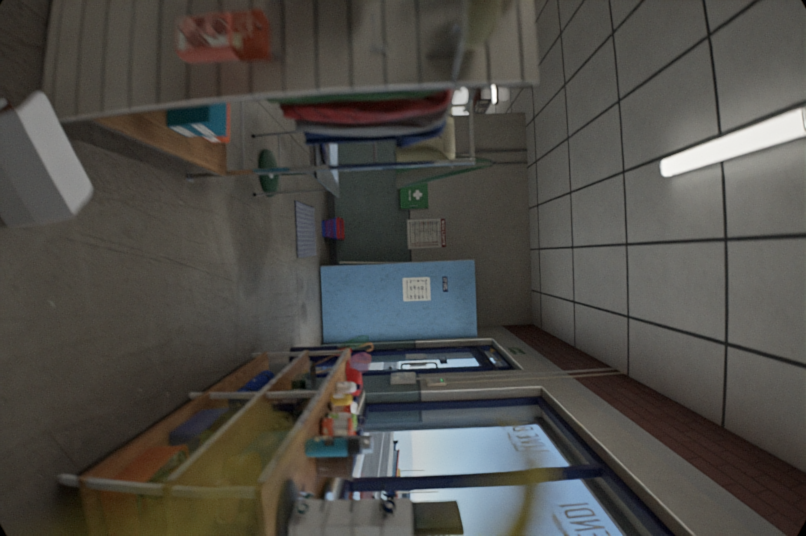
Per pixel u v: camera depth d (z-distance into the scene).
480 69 1.139
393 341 5.474
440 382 3.537
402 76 1.142
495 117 6.275
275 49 1.145
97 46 1.151
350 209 6.327
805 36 1.506
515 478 0.085
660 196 2.942
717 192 2.328
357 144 6.308
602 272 3.957
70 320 1.322
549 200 5.369
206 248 2.400
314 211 5.371
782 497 1.484
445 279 5.518
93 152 1.457
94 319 1.446
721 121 2.241
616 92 3.487
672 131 2.739
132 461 1.440
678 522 1.532
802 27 1.510
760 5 1.785
